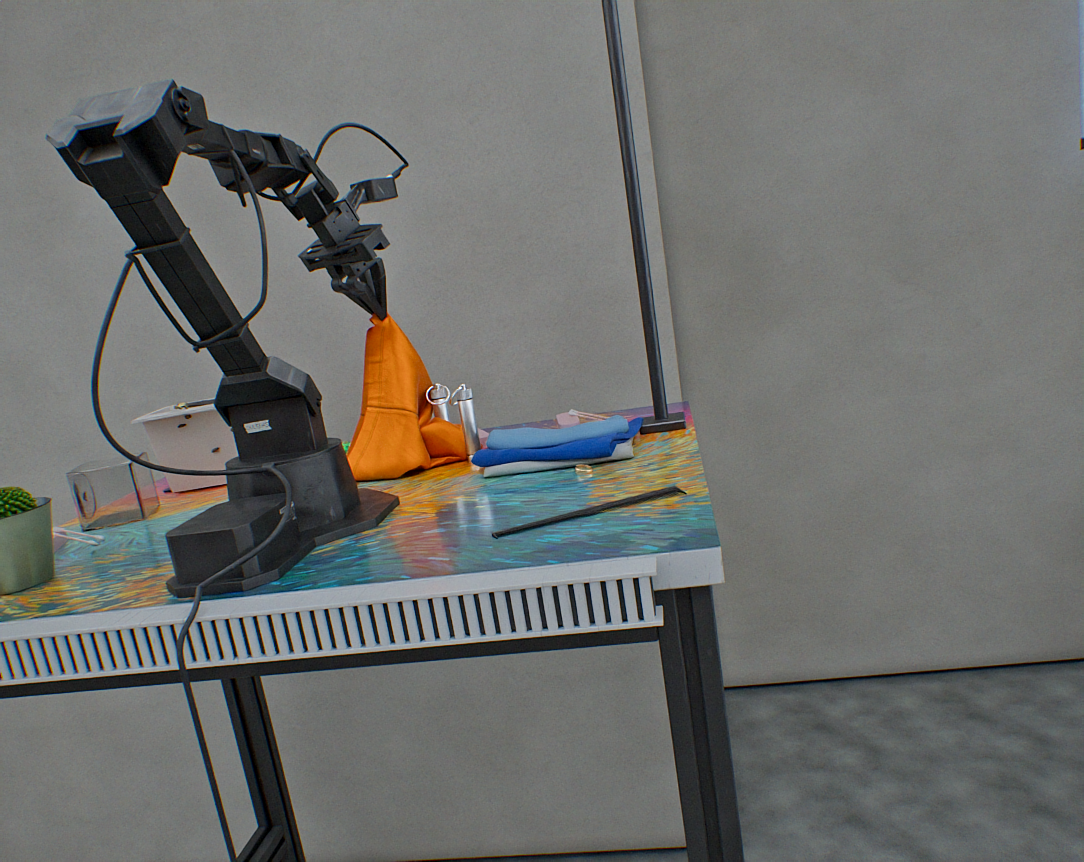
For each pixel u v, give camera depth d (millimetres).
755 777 1819
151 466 760
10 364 1577
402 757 1663
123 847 1807
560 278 1407
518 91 1348
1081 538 1978
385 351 1119
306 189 1036
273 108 1404
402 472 1077
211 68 1402
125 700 1718
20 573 854
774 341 1966
